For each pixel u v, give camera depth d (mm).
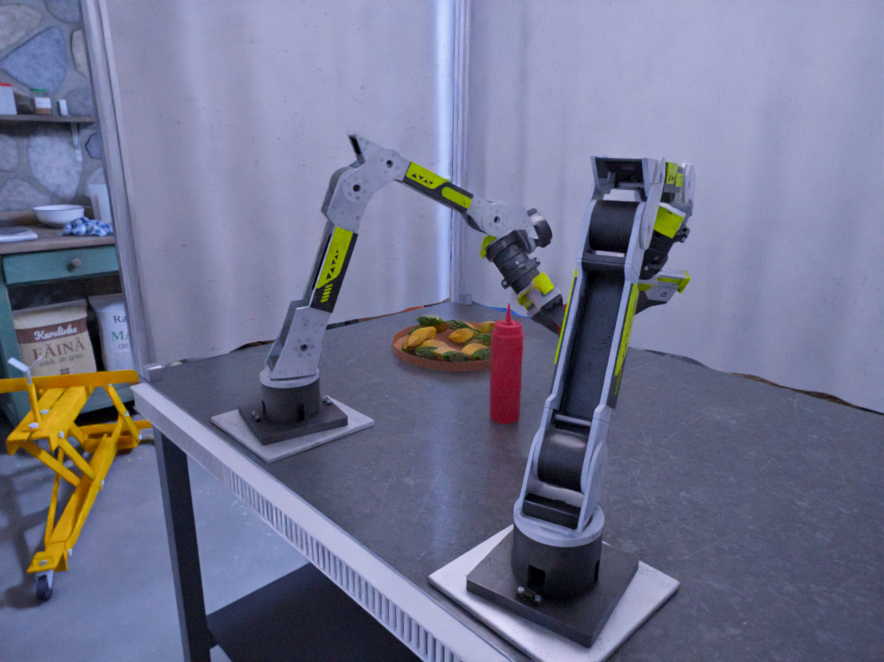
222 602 1864
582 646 601
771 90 1171
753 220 1238
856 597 687
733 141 1238
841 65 1091
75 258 2621
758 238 1245
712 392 1224
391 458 956
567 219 1541
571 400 700
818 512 840
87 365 2937
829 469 949
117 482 2480
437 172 1720
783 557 749
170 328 1316
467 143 1710
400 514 817
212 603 1860
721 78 1243
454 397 1179
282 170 1403
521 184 1635
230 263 1374
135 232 1175
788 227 1209
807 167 1162
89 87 3042
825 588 700
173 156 1237
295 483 885
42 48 2879
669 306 1413
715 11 1225
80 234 2690
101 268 2697
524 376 1287
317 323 1001
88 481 2321
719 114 1259
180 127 1228
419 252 1746
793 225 1200
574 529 629
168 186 1247
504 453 977
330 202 1008
